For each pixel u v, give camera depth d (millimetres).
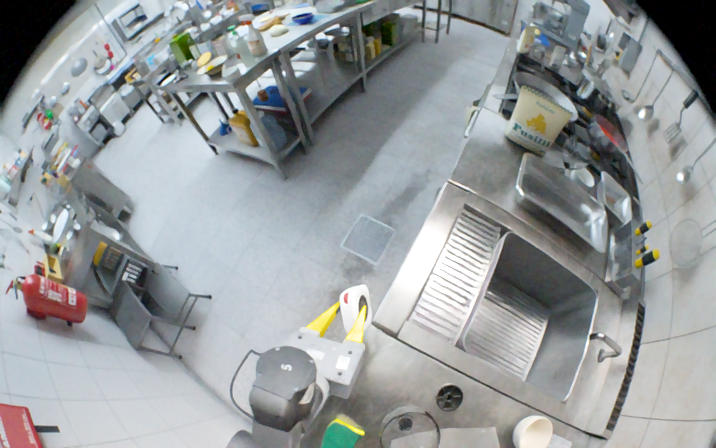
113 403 624
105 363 777
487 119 675
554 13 703
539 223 570
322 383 301
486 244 587
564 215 568
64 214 875
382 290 1482
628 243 490
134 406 725
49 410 278
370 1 1127
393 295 558
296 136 1600
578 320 560
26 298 381
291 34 982
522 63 856
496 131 659
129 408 687
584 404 434
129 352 1041
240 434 215
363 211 1618
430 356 535
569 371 498
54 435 232
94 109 1798
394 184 1652
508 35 2394
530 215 577
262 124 1235
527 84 679
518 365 710
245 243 1640
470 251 583
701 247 151
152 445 616
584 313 541
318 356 339
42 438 172
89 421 432
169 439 724
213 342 1489
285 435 210
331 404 511
